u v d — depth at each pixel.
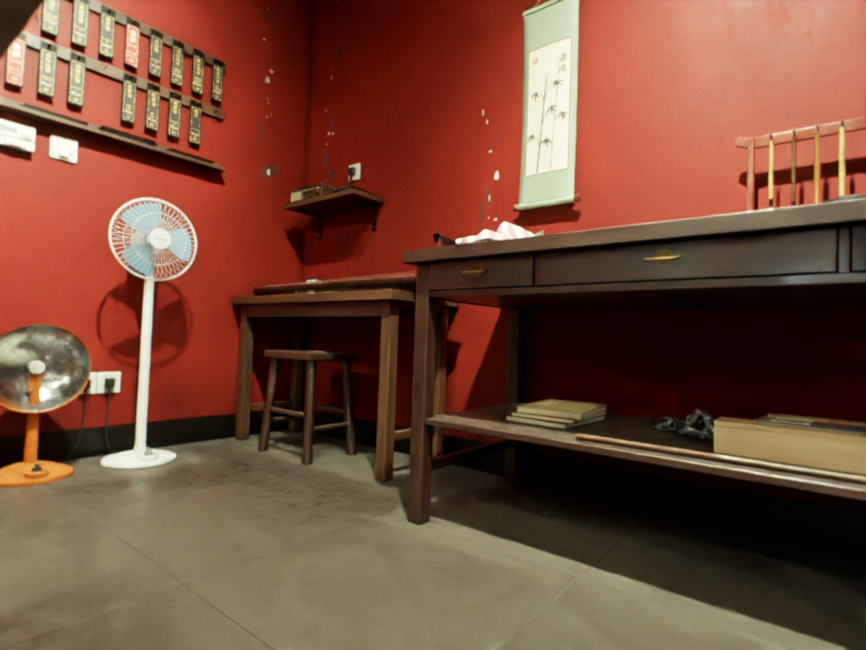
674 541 1.347
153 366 2.201
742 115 1.491
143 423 1.983
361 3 2.603
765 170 1.448
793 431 0.998
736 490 1.453
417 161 2.301
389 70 2.447
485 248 1.269
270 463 2.012
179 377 2.288
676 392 1.566
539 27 1.890
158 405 2.217
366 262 2.481
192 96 2.330
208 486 1.686
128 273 2.121
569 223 1.819
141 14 2.157
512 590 1.052
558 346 1.821
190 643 0.837
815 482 0.865
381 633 0.883
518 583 1.083
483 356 2.022
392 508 1.531
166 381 2.244
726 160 1.512
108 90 2.061
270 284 2.655
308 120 2.840
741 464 0.968
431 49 2.282
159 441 2.221
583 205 1.789
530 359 1.890
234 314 2.496
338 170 2.652
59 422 1.934
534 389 1.873
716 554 1.271
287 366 2.739
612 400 1.689
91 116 2.014
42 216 1.891
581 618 0.953
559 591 1.054
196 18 2.343
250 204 2.562
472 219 2.090
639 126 1.679
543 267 1.198
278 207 2.691
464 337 2.086
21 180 1.842
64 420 1.947
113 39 2.053
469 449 1.621
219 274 2.435
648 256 1.047
